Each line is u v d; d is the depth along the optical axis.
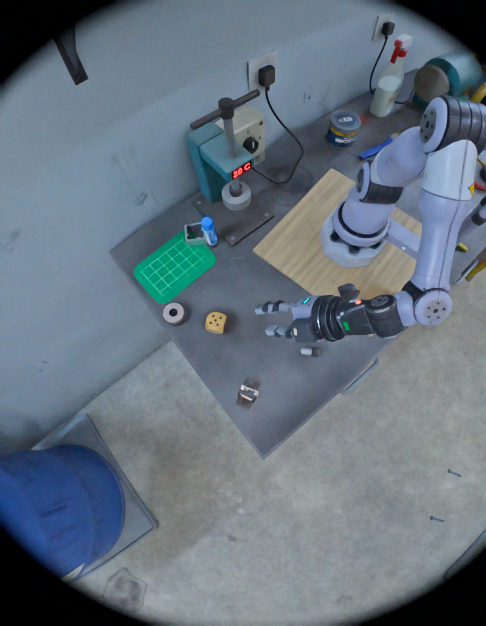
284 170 0.802
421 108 0.891
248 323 0.658
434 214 0.301
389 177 0.422
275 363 0.627
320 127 0.858
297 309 0.428
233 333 0.651
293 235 0.720
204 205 0.759
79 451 1.248
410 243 0.605
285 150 0.828
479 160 0.791
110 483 1.207
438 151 0.283
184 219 0.756
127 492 1.264
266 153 0.825
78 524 0.896
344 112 0.785
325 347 0.635
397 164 0.378
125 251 0.729
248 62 0.581
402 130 0.837
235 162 0.559
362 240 0.598
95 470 1.178
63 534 0.804
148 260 0.715
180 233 0.739
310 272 0.685
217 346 0.642
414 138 0.336
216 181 0.699
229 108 0.455
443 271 0.316
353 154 0.818
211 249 0.724
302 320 0.420
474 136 0.261
